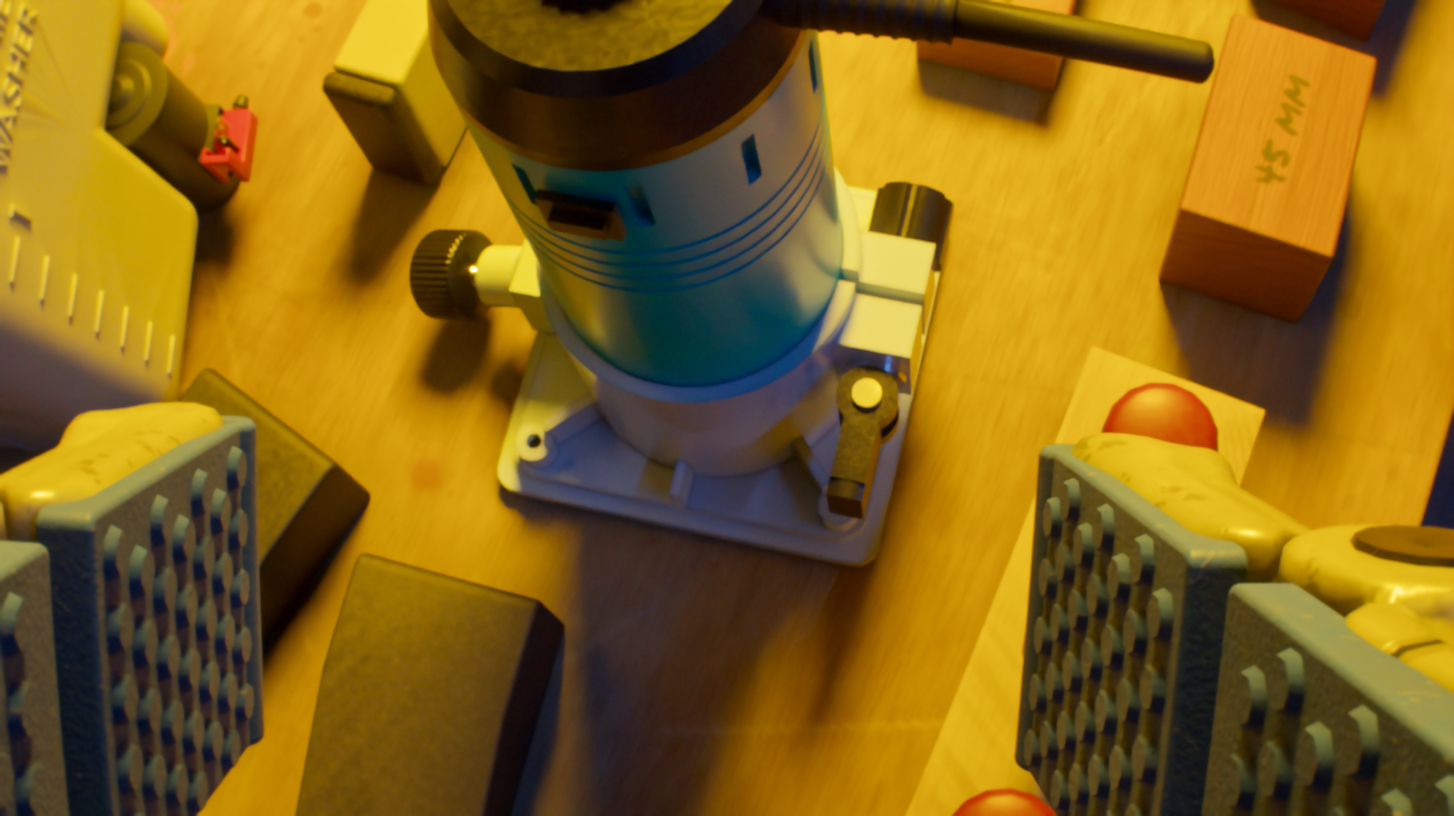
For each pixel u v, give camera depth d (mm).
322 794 397
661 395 376
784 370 376
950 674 417
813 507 424
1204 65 257
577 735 420
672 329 344
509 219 467
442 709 393
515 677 394
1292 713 73
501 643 397
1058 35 261
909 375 392
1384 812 61
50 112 364
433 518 442
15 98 347
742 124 278
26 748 75
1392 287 438
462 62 266
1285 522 97
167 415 109
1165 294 443
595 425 436
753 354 367
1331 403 430
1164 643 92
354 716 397
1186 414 344
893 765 411
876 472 426
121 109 420
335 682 398
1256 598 79
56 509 86
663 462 428
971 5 263
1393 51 461
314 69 490
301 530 418
